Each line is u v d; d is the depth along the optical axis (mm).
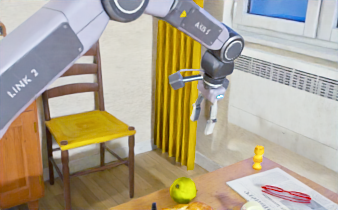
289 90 1891
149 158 2812
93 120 2296
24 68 420
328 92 1722
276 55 1965
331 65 1786
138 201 1012
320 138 1798
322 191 1088
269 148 2188
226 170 1181
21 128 1796
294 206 1005
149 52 2666
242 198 1042
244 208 925
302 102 1842
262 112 2059
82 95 2463
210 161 2625
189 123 2471
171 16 580
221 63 723
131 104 2711
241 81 2142
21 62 416
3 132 421
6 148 1782
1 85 406
